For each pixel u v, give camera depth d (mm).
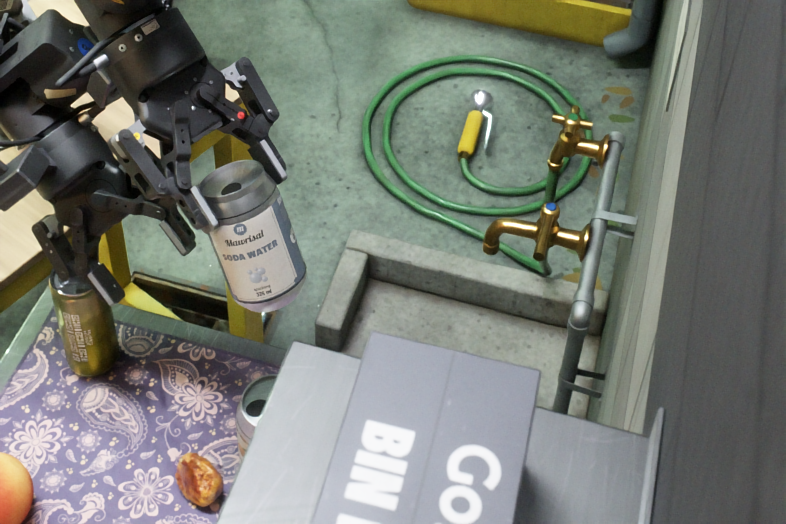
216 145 1651
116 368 1228
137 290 2167
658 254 1033
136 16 952
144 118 946
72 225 1098
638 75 2839
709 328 541
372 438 584
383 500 560
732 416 418
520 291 2224
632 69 2855
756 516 335
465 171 2569
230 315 1895
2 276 1356
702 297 599
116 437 1169
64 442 1164
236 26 2944
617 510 653
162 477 1139
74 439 1167
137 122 948
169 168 961
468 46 2905
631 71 2849
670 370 691
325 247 2426
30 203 1439
